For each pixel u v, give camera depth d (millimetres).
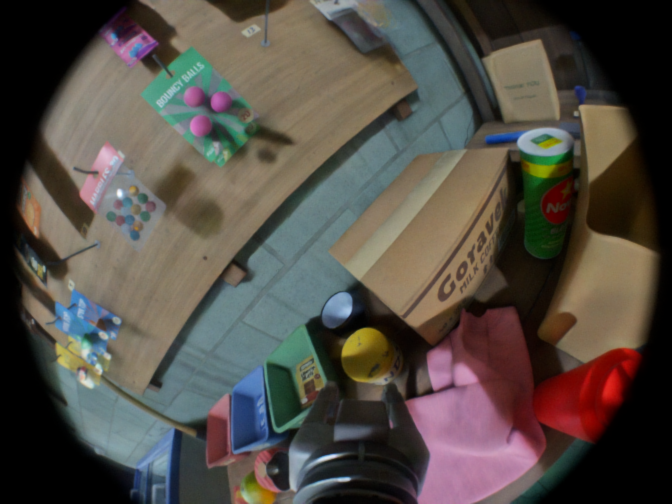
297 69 222
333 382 190
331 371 295
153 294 247
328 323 346
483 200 170
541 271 178
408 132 367
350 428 74
